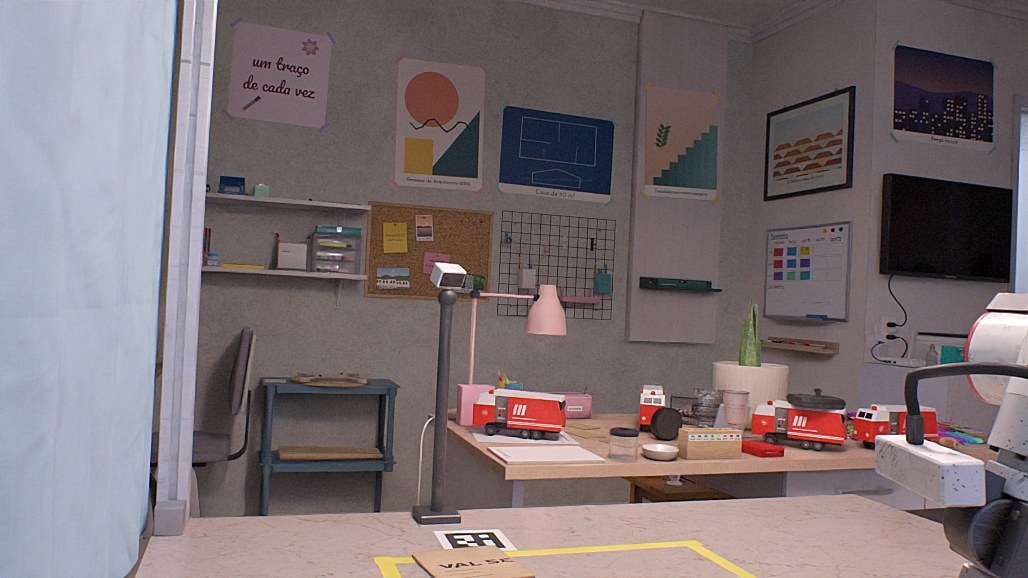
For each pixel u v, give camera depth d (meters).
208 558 0.922
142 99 0.848
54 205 0.461
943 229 3.433
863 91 3.463
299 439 3.522
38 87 0.441
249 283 3.453
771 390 2.125
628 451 1.755
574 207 3.936
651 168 4.002
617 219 4.010
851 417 2.518
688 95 4.069
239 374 2.939
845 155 3.539
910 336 3.471
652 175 4.004
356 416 3.601
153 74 0.881
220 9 3.409
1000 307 0.625
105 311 0.659
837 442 1.839
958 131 3.557
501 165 3.814
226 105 3.419
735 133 4.229
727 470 1.686
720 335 4.203
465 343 3.762
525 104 3.853
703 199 4.097
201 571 0.879
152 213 0.898
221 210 3.415
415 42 3.680
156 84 0.890
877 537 1.145
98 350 0.648
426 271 3.685
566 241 3.923
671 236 4.040
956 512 0.475
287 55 3.498
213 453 2.905
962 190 3.468
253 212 3.457
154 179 0.899
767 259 4.043
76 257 0.602
